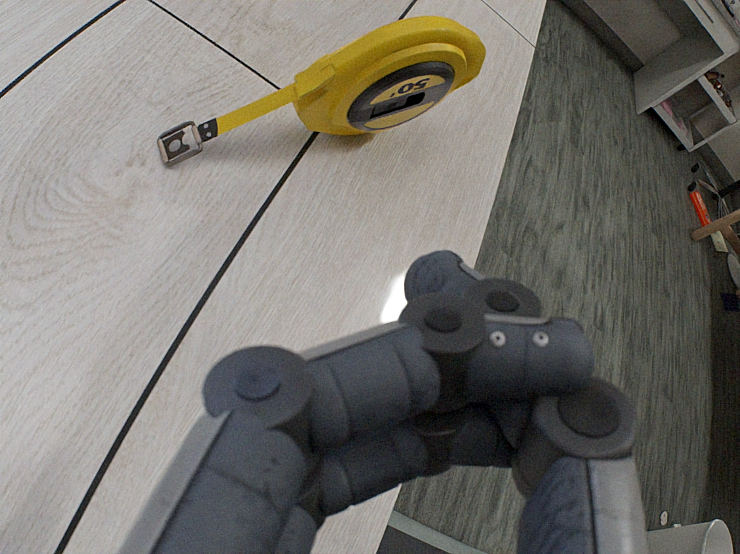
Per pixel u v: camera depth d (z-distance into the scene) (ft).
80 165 0.723
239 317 0.782
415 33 0.757
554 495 0.235
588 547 0.202
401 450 0.312
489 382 0.282
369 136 1.069
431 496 3.538
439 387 0.279
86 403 0.617
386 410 0.263
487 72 1.424
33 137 0.693
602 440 0.254
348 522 0.748
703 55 7.304
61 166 0.706
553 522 0.223
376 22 1.238
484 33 1.513
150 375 0.679
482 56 0.924
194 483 0.196
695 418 5.957
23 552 0.500
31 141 0.689
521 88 1.496
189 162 0.829
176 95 0.859
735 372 7.230
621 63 9.089
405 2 1.347
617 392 0.282
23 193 0.660
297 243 0.884
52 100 0.728
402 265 0.989
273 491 0.210
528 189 5.511
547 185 5.755
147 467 0.630
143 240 0.742
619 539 0.203
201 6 0.962
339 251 0.924
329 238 0.923
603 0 8.329
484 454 0.324
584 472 0.237
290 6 1.097
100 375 0.641
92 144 0.745
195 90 0.884
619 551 0.197
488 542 3.634
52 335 0.623
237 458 0.209
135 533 0.179
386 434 0.313
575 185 6.118
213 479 0.198
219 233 0.814
